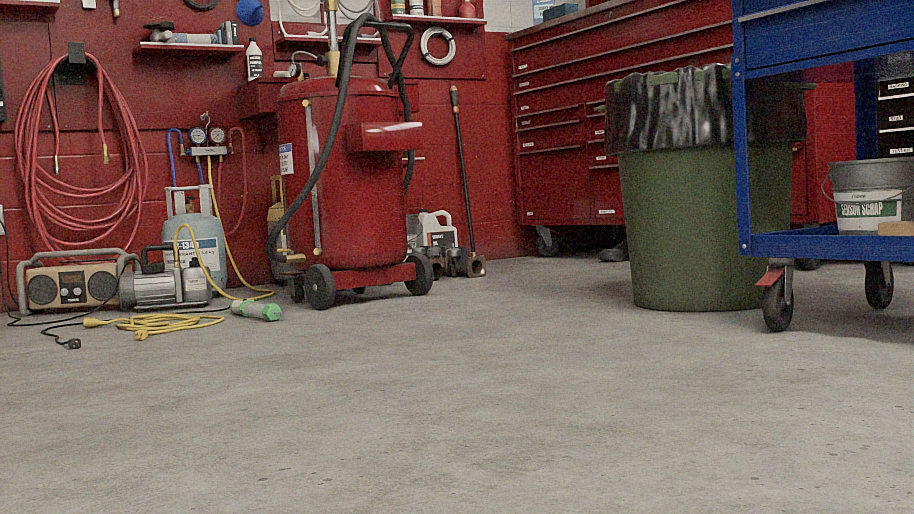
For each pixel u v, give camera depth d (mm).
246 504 1055
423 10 4442
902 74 2090
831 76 2038
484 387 1613
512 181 4770
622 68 3870
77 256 3665
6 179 3523
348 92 2933
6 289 3534
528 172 4565
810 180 3152
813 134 3125
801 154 3181
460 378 1706
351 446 1277
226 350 2225
